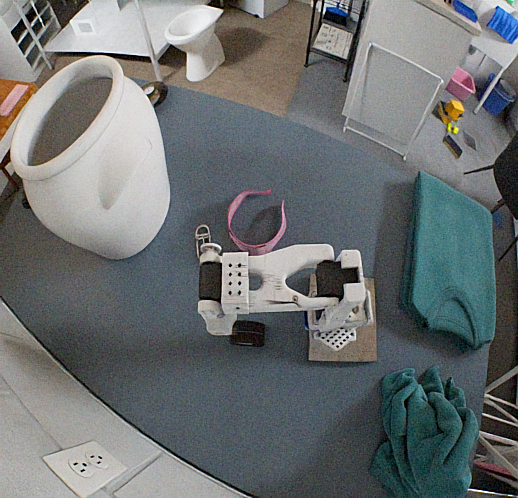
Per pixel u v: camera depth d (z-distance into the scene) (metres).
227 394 0.465
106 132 0.334
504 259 1.423
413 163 1.655
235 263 0.266
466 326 0.473
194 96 0.717
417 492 0.333
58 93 0.379
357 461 0.421
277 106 1.786
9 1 1.414
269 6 2.190
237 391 0.467
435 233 0.539
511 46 1.269
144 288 0.528
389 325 0.508
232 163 0.633
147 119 0.403
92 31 1.847
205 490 0.359
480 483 0.964
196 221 0.580
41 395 0.309
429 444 0.337
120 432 0.387
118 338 0.492
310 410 0.456
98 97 0.472
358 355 0.474
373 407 0.454
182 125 0.677
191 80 1.884
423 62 1.188
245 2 2.219
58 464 0.206
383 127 1.691
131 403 0.451
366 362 0.484
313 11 1.550
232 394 0.465
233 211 0.580
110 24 1.931
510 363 1.184
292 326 0.508
